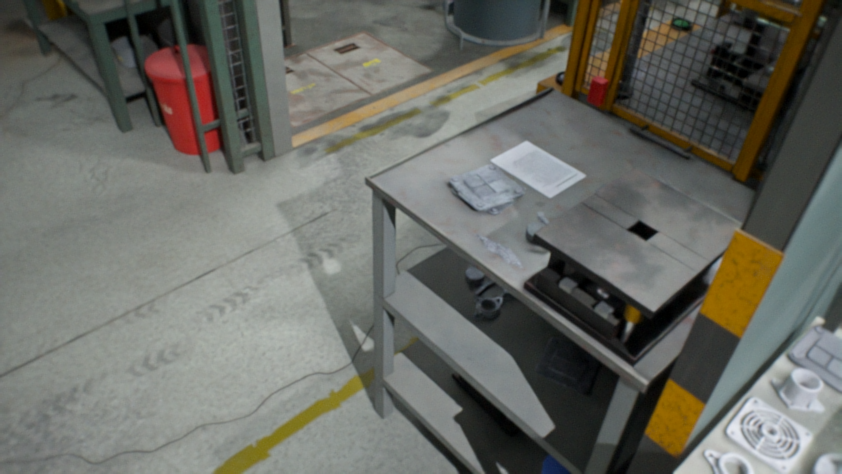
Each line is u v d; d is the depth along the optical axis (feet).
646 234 4.175
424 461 6.389
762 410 3.790
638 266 3.693
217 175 9.541
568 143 5.369
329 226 8.825
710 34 6.946
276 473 6.243
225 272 8.134
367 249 8.527
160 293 7.843
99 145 9.970
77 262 8.165
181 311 7.652
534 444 5.822
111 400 6.754
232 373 7.051
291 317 7.648
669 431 3.617
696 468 3.519
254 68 8.867
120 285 7.913
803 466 3.551
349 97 11.260
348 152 10.076
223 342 7.348
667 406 3.547
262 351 7.277
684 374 3.360
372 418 6.714
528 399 4.900
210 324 7.528
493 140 5.361
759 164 5.202
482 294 5.658
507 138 5.389
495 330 5.372
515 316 5.490
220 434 6.519
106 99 10.918
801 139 2.456
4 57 11.809
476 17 12.735
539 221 4.643
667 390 3.496
